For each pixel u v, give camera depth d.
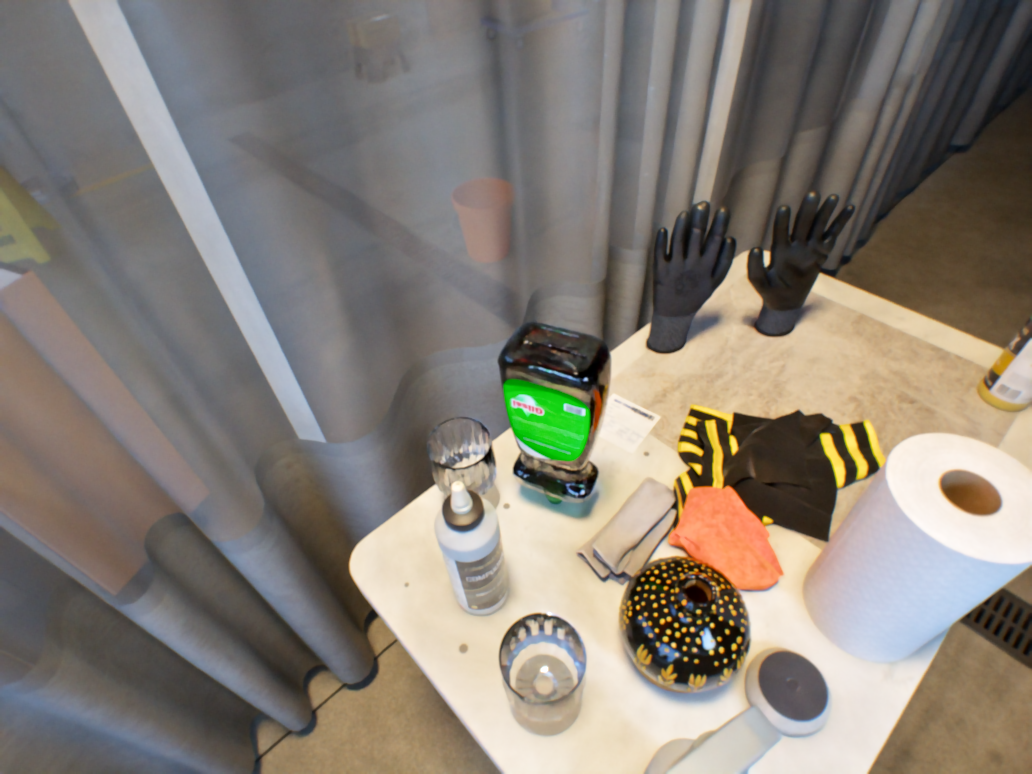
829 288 1.003
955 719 1.167
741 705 0.566
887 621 0.522
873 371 0.860
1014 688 1.197
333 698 1.284
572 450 0.612
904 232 2.376
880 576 0.497
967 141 2.706
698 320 0.967
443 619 0.647
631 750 0.546
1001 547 0.422
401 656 1.338
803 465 0.736
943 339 0.897
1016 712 1.166
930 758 1.124
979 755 1.120
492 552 0.557
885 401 0.818
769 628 0.615
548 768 0.541
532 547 0.701
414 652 0.624
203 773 1.080
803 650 0.597
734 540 0.667
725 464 0.741
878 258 2.265
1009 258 2.210
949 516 0.443
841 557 0.546
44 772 0.835
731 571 0.634
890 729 0.542
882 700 0.559
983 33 2.067
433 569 0.690
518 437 0.641
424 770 1.175
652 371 0.892
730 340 0.928
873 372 0.859
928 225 2.400
